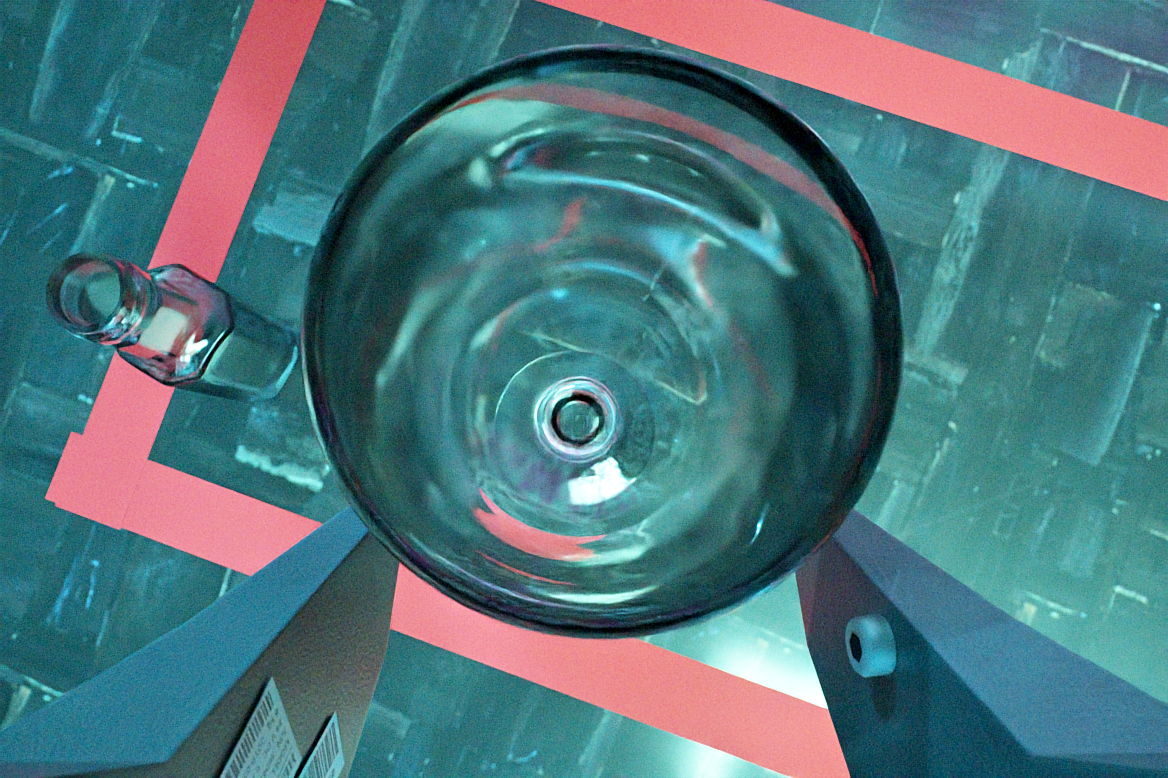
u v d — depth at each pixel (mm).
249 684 83
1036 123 406
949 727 83
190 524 408
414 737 395
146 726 75
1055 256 400
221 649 86
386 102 422
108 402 415
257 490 408
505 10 423
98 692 80
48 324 420
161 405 413
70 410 416
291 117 423
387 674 398
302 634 94
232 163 422
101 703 78
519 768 392
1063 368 396
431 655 398
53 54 432
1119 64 407
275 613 92
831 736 386
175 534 408
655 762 389
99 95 429
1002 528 391
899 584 96
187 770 74
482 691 395
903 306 401
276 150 422
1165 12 408
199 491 409
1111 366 395
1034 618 387
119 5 433
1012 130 406
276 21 427
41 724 76
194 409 413
